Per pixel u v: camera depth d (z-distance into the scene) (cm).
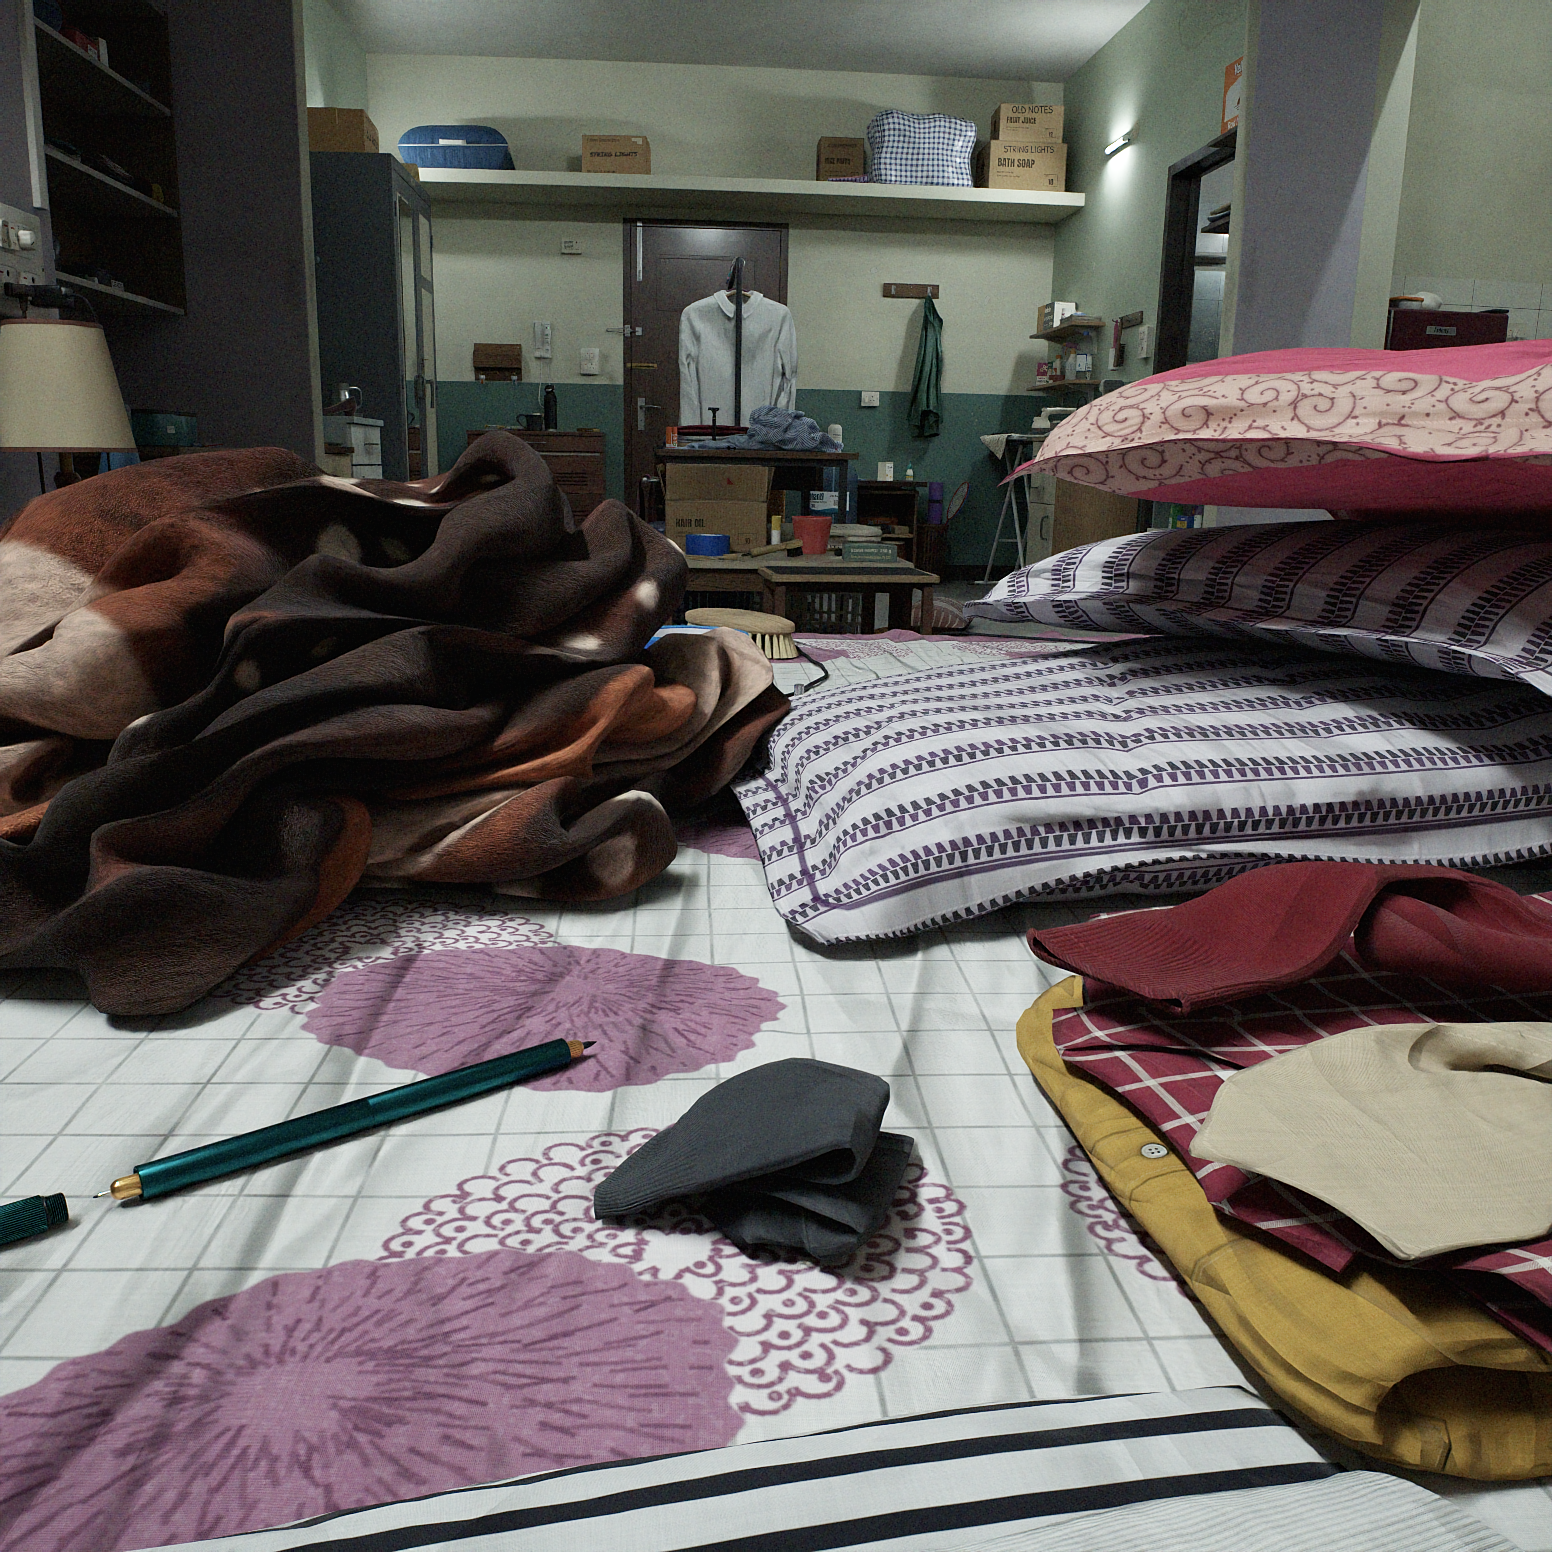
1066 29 645.7
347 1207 35.0
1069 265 731.4
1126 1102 36.7
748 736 73.0
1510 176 489.0
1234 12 510.8
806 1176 32.7
